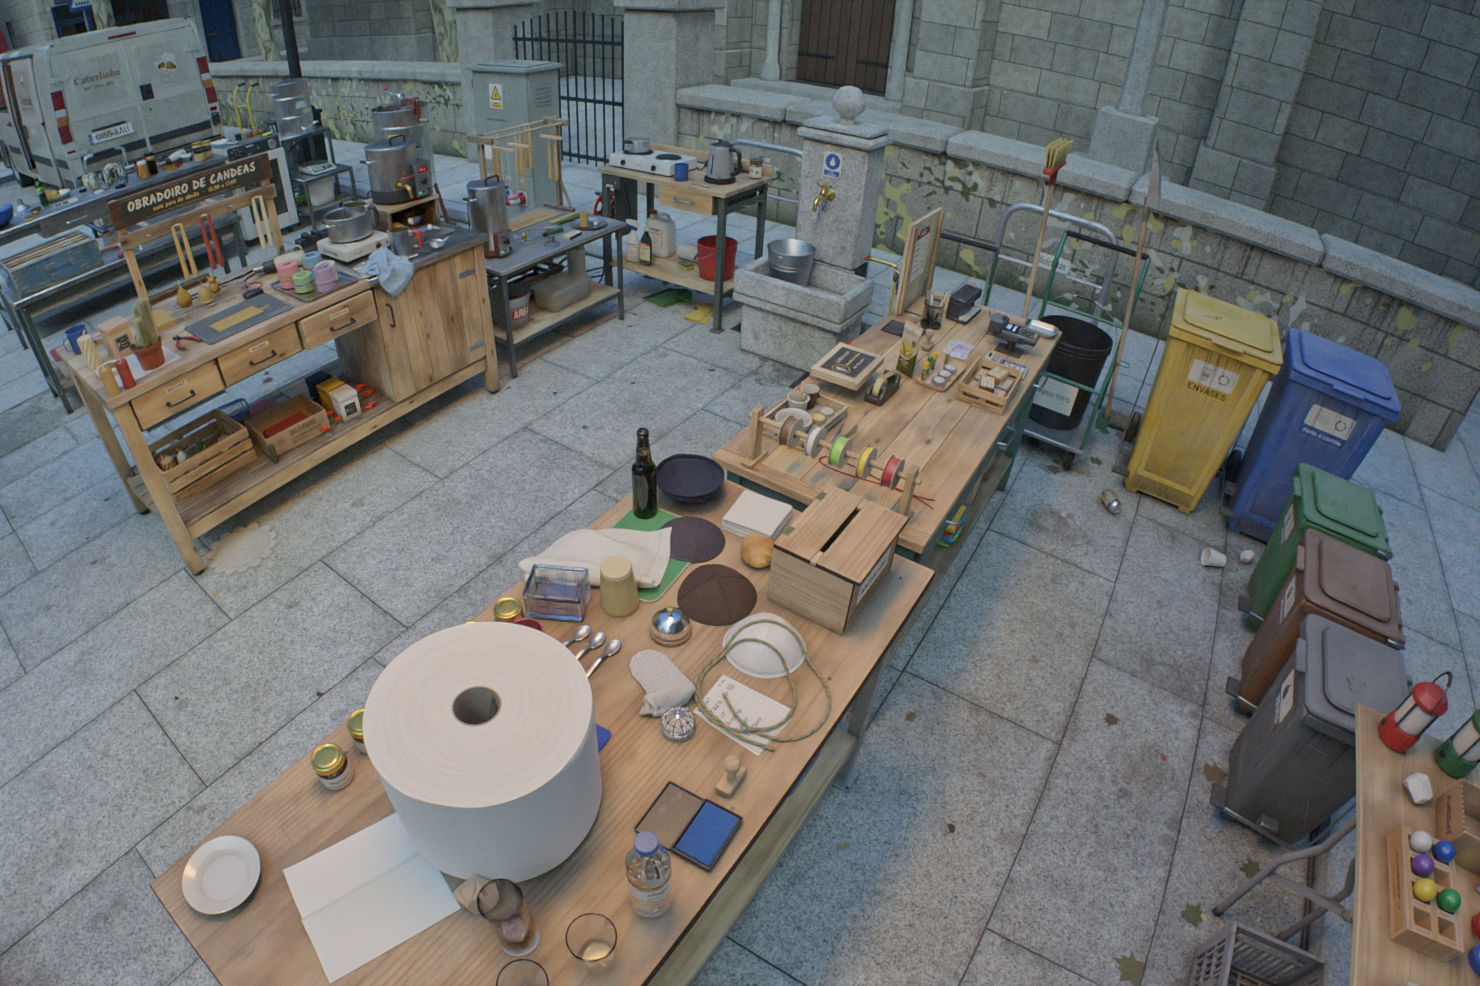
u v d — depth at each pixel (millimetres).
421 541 2914
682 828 1170
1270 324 2966
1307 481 2473
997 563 2968
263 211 2885
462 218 5993
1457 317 3362
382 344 3098
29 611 2429
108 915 1613
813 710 1372
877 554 1478
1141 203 4208
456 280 3286
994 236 4939
